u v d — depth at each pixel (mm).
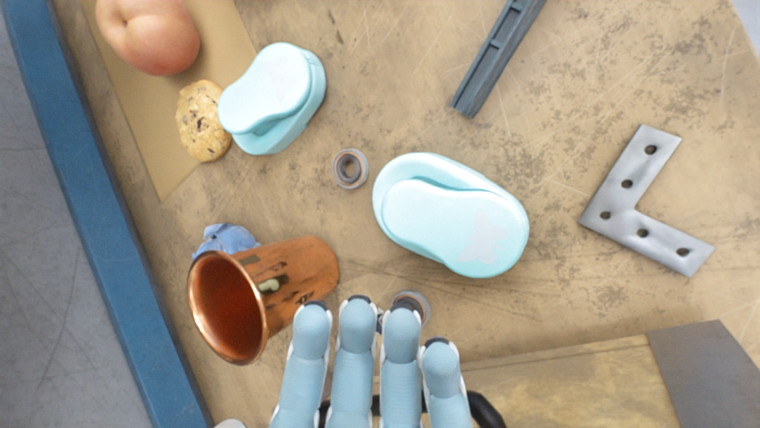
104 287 401
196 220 400
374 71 256
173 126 390
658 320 195
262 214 342
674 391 136
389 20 243
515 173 220
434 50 231
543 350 230
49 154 414
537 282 225
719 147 170
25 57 417
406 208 214
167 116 393
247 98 270
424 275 265
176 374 427
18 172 406
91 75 466
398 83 248
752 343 176
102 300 429
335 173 281
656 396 139
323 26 271
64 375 375
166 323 478
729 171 170
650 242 187
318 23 272
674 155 179
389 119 256
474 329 252
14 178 401
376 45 251
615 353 177
